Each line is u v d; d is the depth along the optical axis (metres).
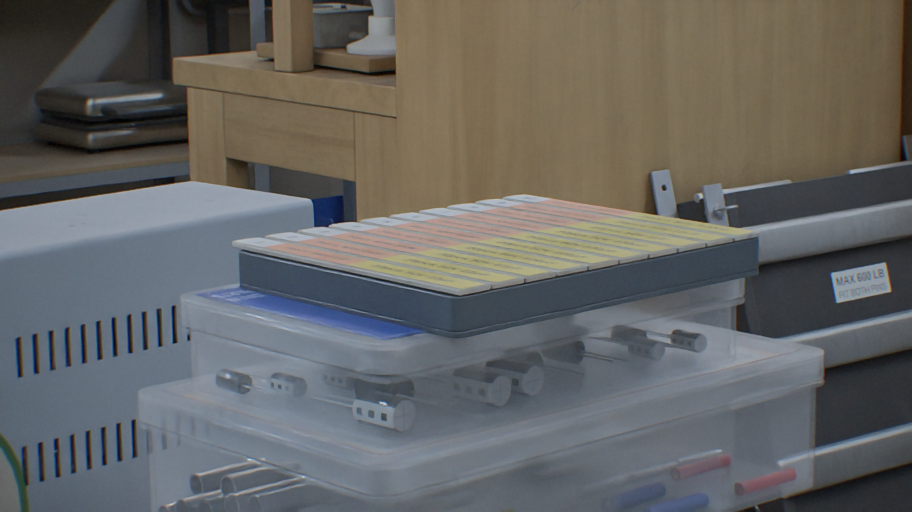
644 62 2.926
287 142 2.896
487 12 2.748
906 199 3.134
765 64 3.070
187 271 0.877
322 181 5.278
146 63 4.933
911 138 3.276
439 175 2.735
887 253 3.095
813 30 3.121
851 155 3.208
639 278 0.663
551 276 0.638
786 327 2.956
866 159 3.229
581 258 0.657
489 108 2.771
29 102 4.766
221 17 4.953
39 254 0.825
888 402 3.054
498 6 2.757
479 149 2.770
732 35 3.022
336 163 2.818
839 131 3.184
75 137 4.596
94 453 0.855
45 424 0.836
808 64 3.124
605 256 0.661
